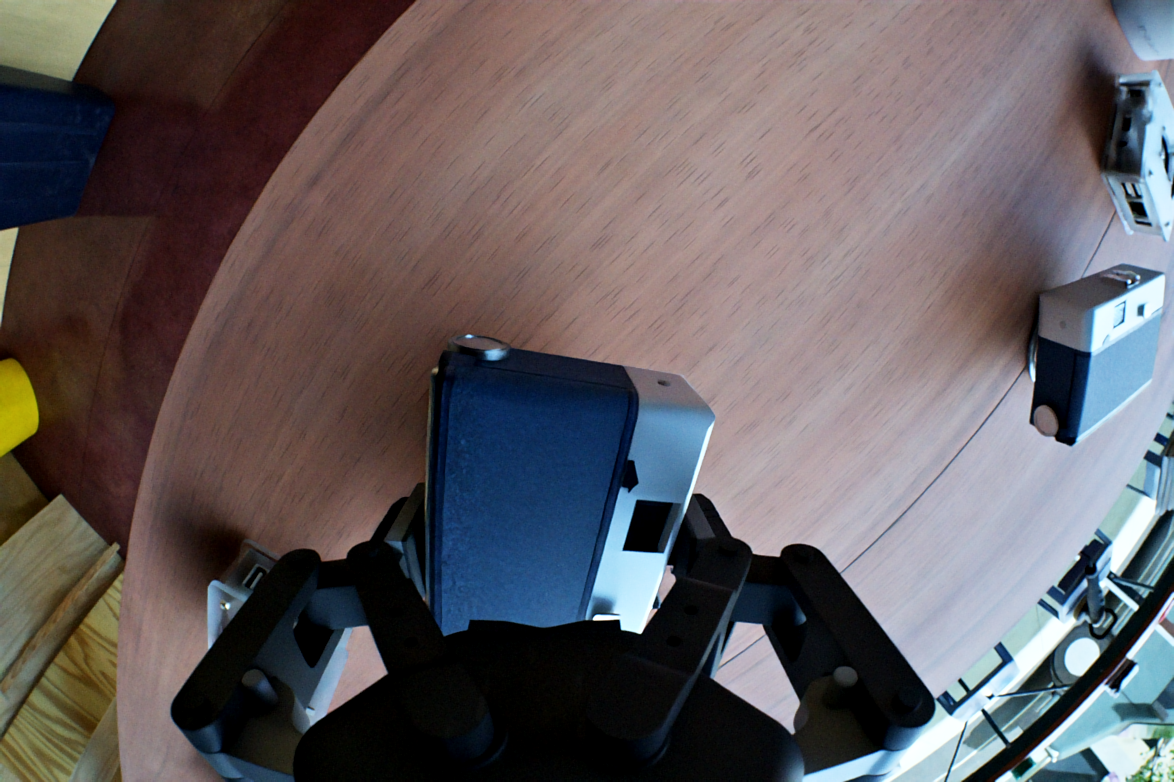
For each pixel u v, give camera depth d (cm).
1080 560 95.3
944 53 12.4
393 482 16.7
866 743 5.6
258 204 12.6
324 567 10.0
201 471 15.7
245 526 16.8
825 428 17.7
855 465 18.6
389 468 16.5
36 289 91.3
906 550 21.2
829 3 11.7
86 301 98.8
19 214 59.6
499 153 13.1
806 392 17.0
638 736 5.1
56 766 47.8
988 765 89.7
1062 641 280.3
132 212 93.1
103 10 58.6
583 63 12.3
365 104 12.0
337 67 91.2
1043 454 20.7
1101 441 21.7
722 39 12.2
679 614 7.9
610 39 12.1
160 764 28.3
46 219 73.3
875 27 12.1
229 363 14.3
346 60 90.8
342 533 17.3
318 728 5.3
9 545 82.9
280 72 88.5
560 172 13.5
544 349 15.5
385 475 16.6
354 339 14.7
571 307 15.1
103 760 68.5
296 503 16.6
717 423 17.1
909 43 12.3
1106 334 11.7
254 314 13.9
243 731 5.2
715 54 12.4
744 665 22.9
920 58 12.5
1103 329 11.6
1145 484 92.3
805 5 11.8
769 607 10.2
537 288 14.8
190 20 74.4
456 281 14.4
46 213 71.9
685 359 16.1
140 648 19.8
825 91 13.0
